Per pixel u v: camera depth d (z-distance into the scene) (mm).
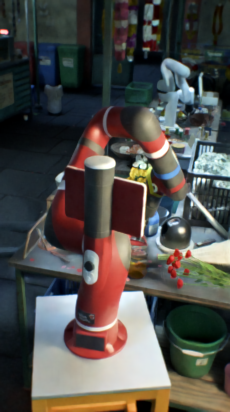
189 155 2831
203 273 1624
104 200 1147
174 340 1968
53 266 1773
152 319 2055
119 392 1224
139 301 1571
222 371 2077
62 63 8726
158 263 1821
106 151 2885
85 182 1146
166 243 1892
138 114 1355
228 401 1923
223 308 1643
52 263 1792
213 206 2128
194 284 1653
